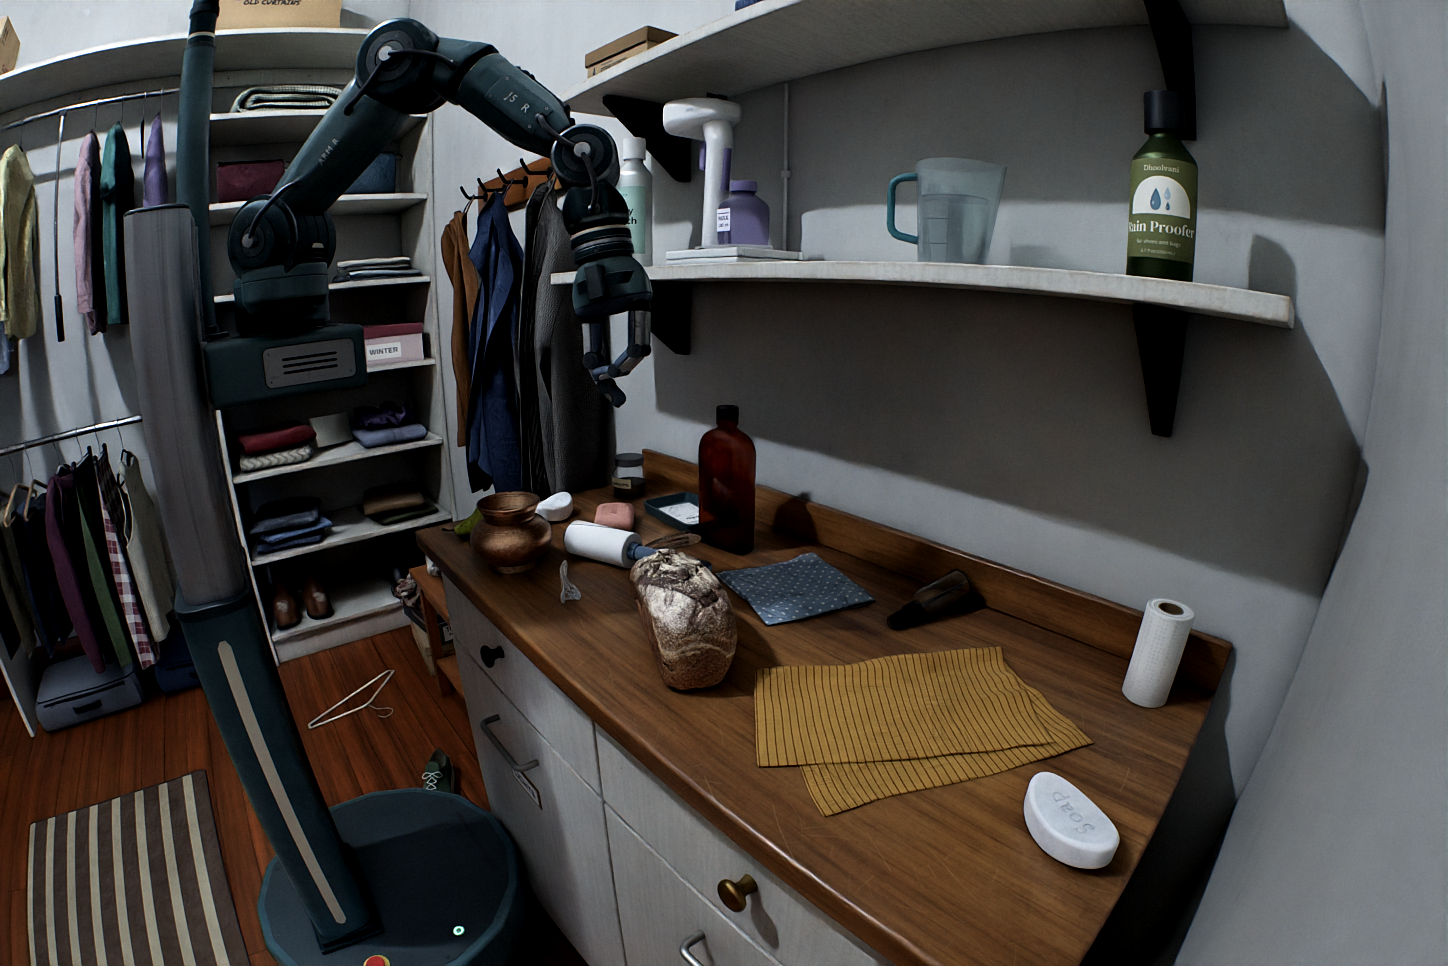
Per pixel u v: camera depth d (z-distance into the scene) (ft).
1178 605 1.858
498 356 4.912
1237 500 1.800
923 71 2.276
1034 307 2.226
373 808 3.895
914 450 2.790
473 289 5.393
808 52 2.372
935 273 1.798
